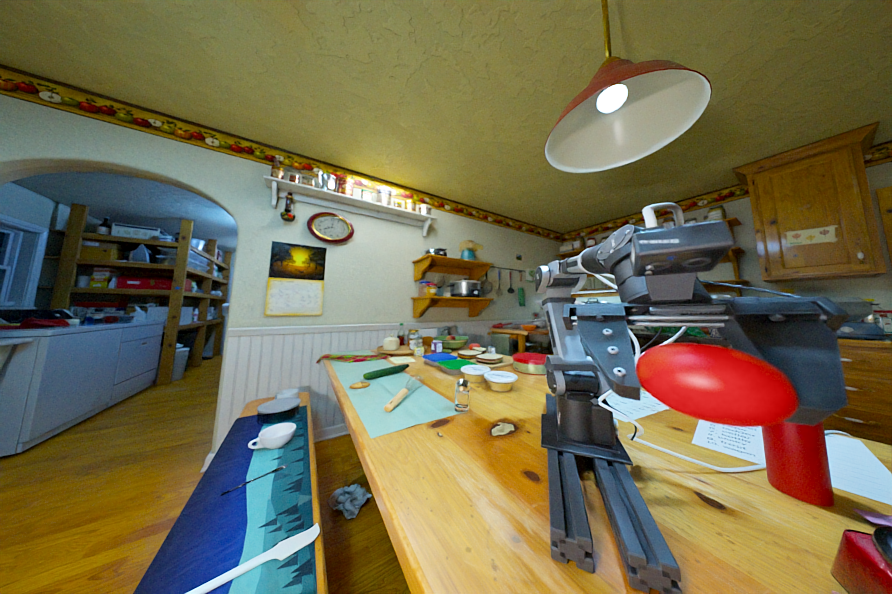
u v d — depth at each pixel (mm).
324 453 1332
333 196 1562
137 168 1175
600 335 181
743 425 110
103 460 1261
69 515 927
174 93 1111
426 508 308
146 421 1693
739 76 1016
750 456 421
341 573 730
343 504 964
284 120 1268
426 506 311
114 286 2449
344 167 1688
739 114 1213
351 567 747
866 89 1072
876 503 320
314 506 576
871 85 1053
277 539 493
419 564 241
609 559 246
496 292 2401
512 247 2592
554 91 1091
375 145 1459
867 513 294
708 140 1400
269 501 590
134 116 1178
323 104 1167
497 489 341
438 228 2092
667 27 841
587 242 2645
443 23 833
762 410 101
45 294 2239
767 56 935
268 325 1387
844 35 863
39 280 2178
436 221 2088
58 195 2137
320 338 1519
